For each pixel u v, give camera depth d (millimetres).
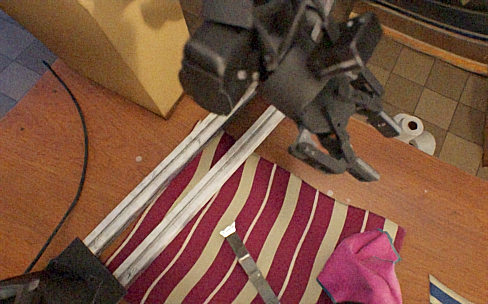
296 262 467
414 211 488
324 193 500
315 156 272
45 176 519
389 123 314
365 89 331
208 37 210
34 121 552
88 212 498
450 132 1461
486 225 480
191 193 474
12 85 1588
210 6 209
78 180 515
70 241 483
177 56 473
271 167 515
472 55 1475
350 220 485
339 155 302
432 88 1538
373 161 516
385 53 1609
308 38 257
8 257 478
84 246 446
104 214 496
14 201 506
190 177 512
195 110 553
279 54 225
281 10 397
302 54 248
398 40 1594
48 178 517
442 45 1500
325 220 486
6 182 517
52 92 571
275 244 476
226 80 223
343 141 280
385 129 325
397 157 518
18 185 514
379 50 1616
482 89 1530
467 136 1453
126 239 482
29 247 482
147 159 525
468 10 1531
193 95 258
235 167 495
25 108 561
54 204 503
